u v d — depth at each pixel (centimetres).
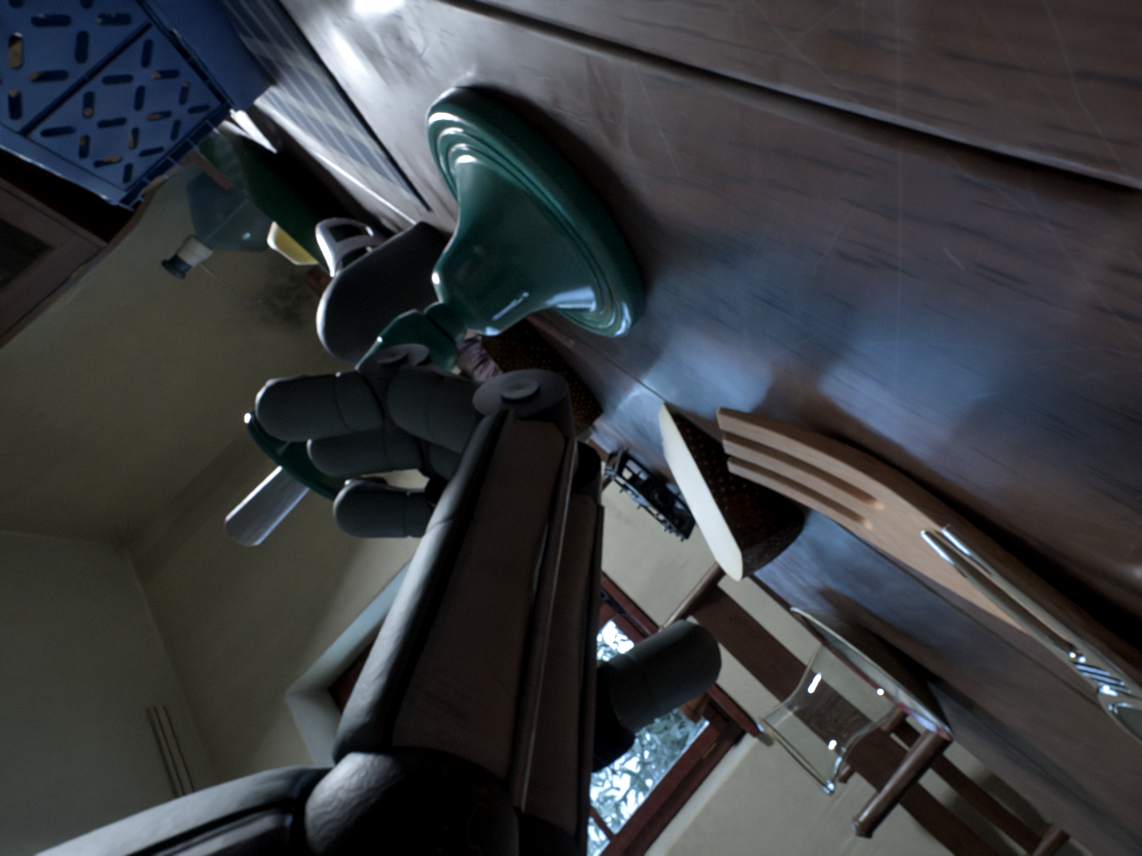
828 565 26.7
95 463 200.2
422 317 16.5
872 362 10.6
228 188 141.6
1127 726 11.9
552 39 10.0
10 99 30.7
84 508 207.7
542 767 5.2
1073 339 7.1
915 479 13.1
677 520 47.1
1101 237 5.9
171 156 32.6
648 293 16.1
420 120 18.7
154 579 217.1
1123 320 6.4
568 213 13.6
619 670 10.4
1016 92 5.4
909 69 5.9
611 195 13.0
